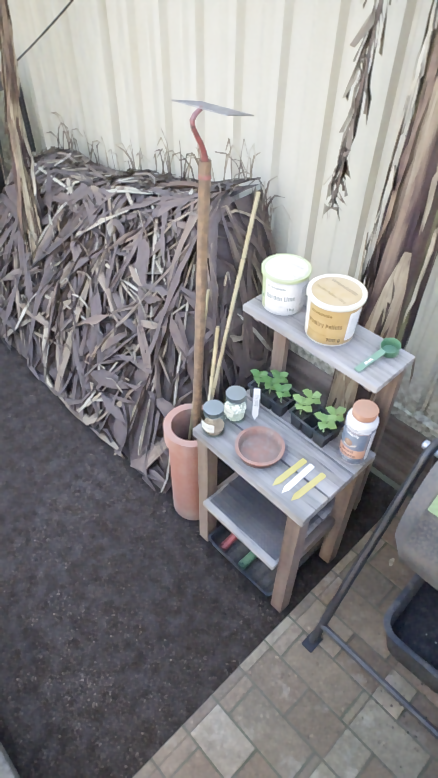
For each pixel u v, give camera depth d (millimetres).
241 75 1795
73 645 1727
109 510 2071
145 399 2081
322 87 1571
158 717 1588
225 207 1763
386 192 1334
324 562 1925
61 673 1670
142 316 2000
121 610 1805
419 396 1878
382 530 1485
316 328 1275
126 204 2142
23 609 1807
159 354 1953
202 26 1815
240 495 1777
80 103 2566
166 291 1892
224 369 1998
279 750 1533
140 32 2033
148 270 1998
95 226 2196
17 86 2069
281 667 1683
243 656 1705
